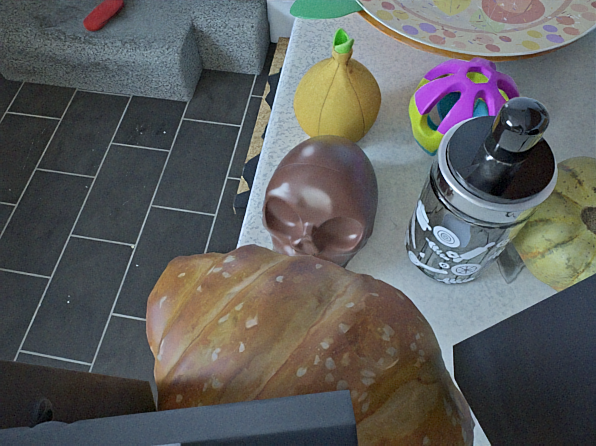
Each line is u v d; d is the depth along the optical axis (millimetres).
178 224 1440
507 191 266
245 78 1718
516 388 98
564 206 303
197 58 1678
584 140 427
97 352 1263
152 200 1484
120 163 1556
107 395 116
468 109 354
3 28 1585
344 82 372
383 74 473
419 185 410
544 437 88
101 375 115
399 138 435
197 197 1484
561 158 418
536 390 89
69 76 1671
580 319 71
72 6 1626
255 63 1677
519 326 93
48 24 1586
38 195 1507
